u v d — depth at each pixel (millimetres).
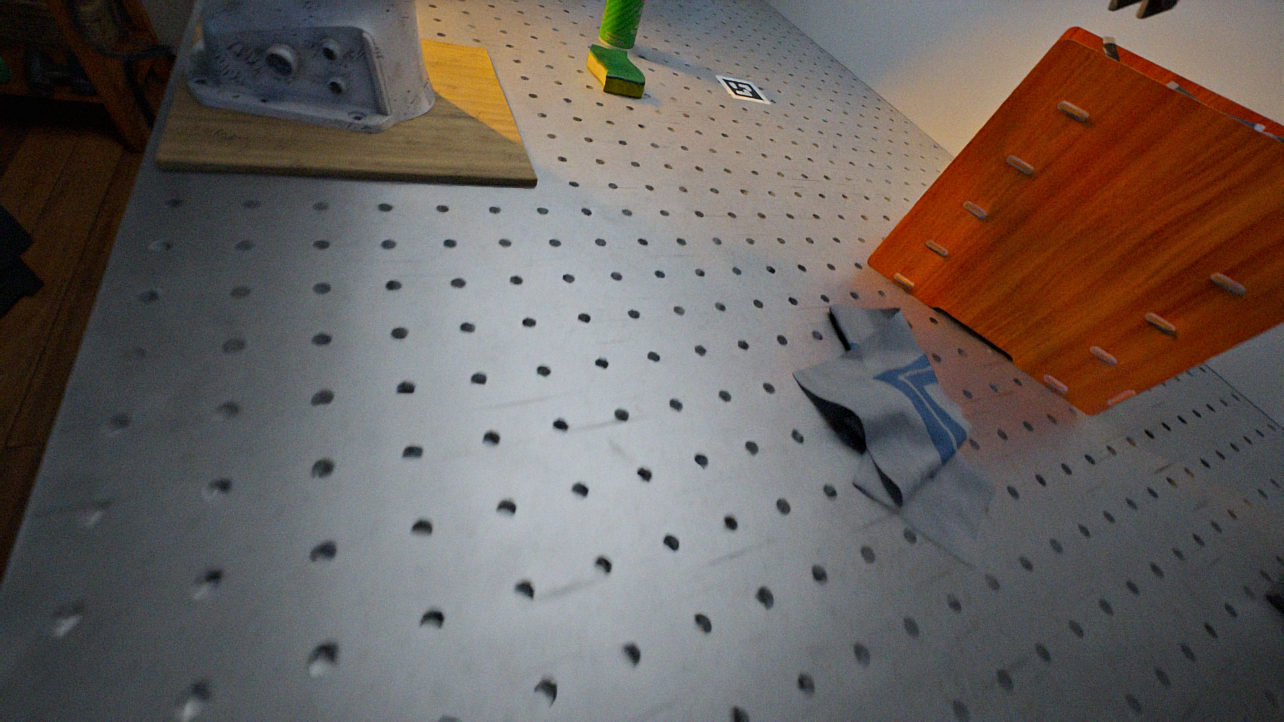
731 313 482
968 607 350
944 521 391
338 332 342
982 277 550
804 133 855
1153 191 432
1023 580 380
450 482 300
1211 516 502
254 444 281
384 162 456
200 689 221
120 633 216
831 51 1265
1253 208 401
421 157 477
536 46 754
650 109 730
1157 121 410
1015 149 477
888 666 307
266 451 280
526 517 300
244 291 347
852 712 284
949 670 317
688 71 882
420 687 234
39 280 1101
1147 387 505
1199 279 442
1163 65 736
